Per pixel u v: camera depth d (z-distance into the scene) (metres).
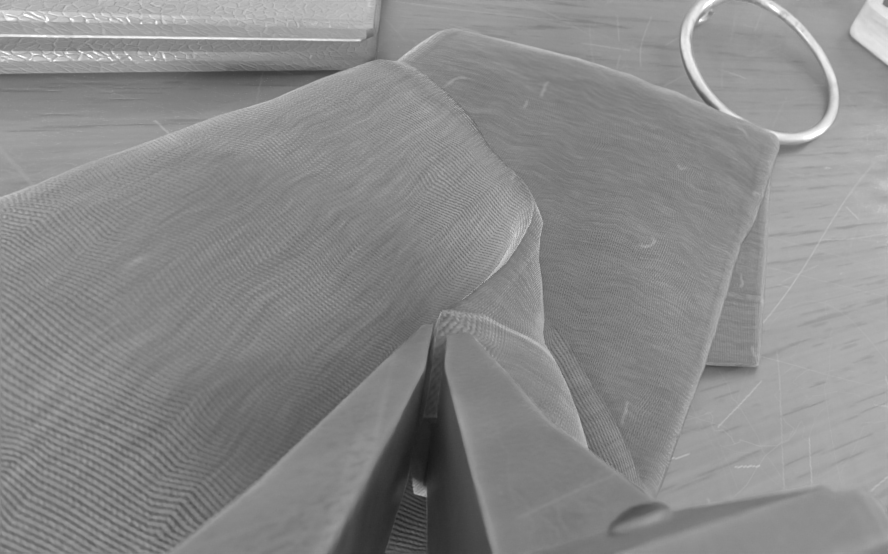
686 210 0.150
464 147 0.117
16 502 0.062
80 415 0.068
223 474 0.073
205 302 0.080
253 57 0.140
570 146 0.148
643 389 0.120
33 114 0.118
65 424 0.067
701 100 0.203
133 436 0.069
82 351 0.071
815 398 0.143
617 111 0.161
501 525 0.055
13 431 0.065
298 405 0.081
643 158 0.154
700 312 0.135
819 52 0.243
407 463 0.080
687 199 0.152
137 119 0.125
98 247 0.077
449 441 0.073
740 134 0.175
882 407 0.148
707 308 0.137
